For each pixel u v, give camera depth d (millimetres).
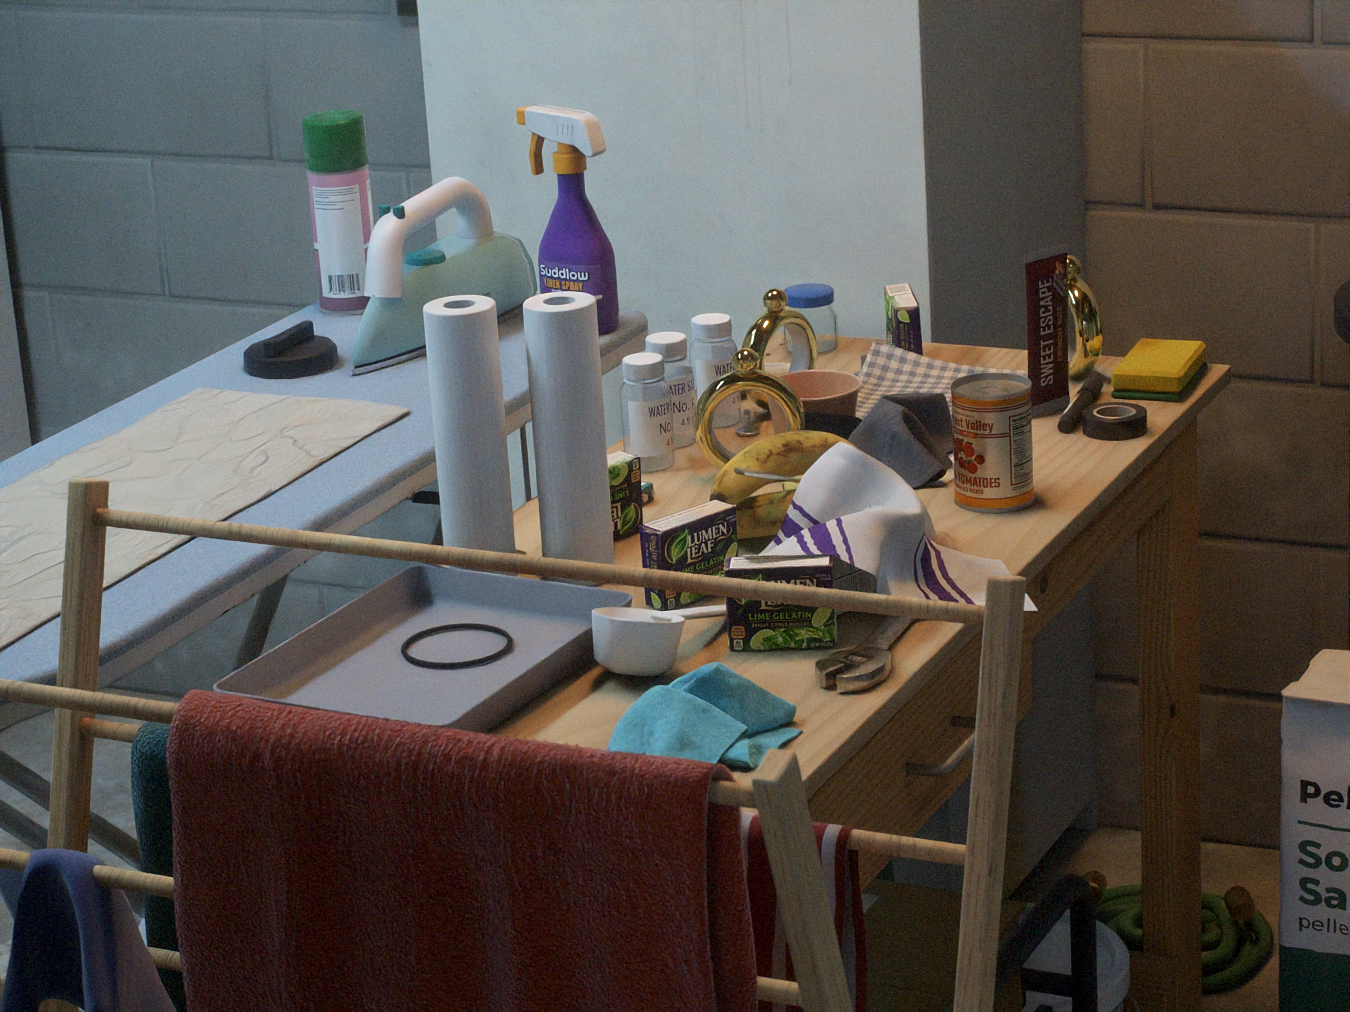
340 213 3350
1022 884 4012
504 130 3629
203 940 2046
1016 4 3622
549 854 1914
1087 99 3849
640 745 2434
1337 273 3782
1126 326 3919
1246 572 3953
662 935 1900
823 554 2634
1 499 2853
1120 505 3109
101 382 4637
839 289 3509
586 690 2582
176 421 3041
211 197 4449
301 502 2818
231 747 1986
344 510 2816
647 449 3078
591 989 1934
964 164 3521
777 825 1843
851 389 3134
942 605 2111
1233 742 4033
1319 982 3398
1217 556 3963
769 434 3176
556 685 2596
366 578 4541
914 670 2580
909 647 2627
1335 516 3880
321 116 3348
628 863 1890
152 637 2571
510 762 1911
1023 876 3910
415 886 1956
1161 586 3292
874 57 3404
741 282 3559
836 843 2141
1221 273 3845
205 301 4514
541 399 2755
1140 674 3334
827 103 3445
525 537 2935
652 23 3505
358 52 4271
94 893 2153
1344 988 3386
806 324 3237
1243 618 3974
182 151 4446
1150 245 3873
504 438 2791
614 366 3256
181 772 2006
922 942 2988
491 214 3671
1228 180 3804
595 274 3232
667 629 2565
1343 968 3379
